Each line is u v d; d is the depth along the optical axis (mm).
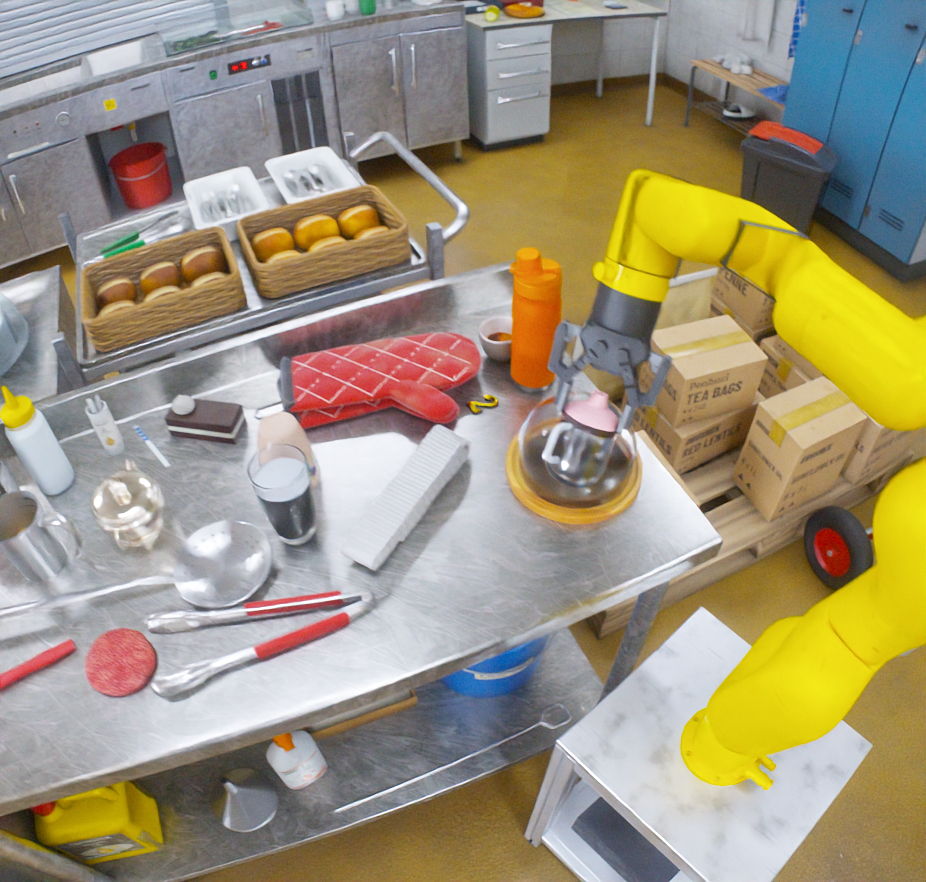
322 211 1479
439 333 1222
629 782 887
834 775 848
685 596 1823
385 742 1411
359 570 947
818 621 603
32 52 3067
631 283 738
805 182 2767
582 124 4091
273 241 1394
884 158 2635
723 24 3858
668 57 4475
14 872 979
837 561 1742
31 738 779
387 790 1328
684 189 644
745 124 3737
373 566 920
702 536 942
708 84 4222
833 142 2870
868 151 2702
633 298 743
